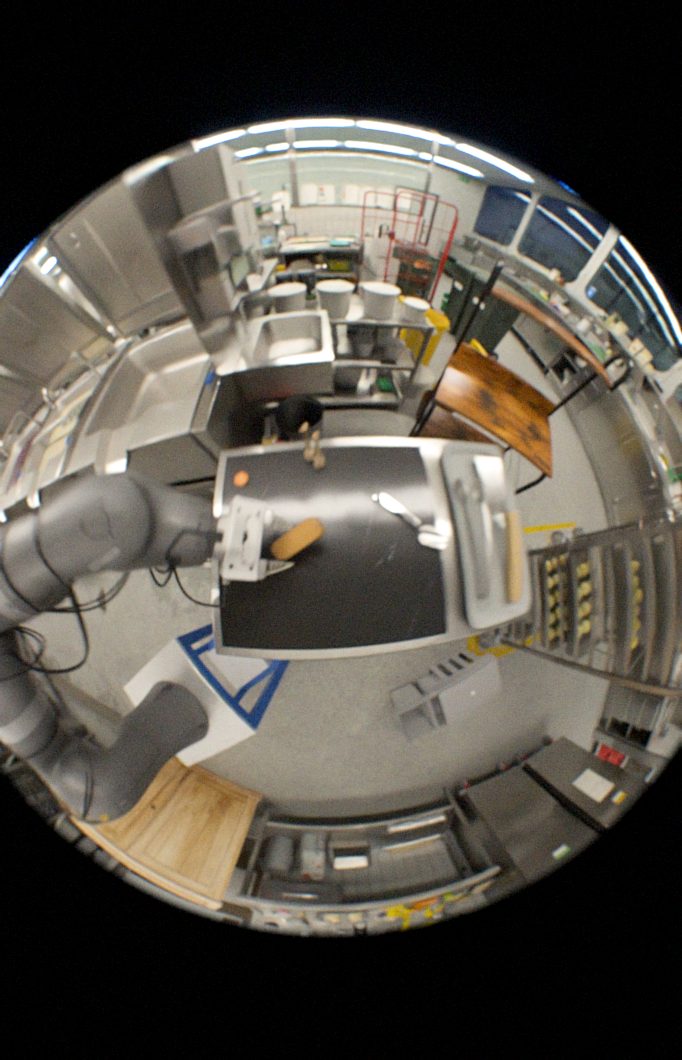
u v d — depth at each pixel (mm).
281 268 894
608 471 1176
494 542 399
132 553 150
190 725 355
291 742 967
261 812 746
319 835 543
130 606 1157
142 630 1120
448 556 397
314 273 672
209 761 882
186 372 752
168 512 195
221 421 503
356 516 416
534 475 1386
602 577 510
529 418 627
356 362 1062
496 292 302
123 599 1167
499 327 1217
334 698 1052
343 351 1094
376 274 1418
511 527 358
